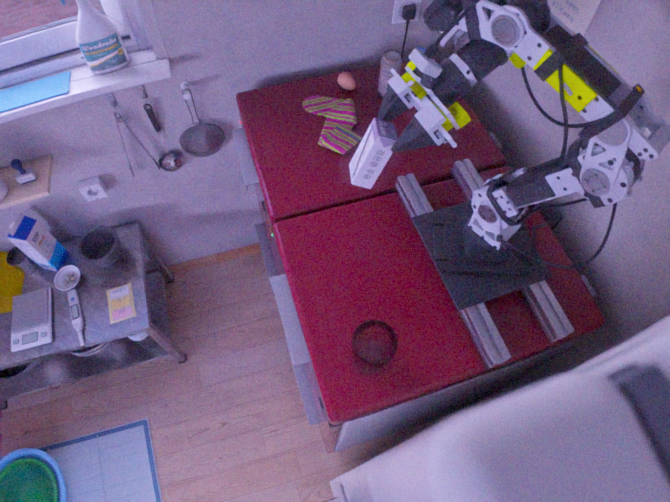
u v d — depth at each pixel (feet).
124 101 3.813
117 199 4.872
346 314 2.868
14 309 4.545
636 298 2.934
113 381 5.748
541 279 2.836
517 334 2.800
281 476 5.205
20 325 4.455
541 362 3.557
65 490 4.705
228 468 5.240
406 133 2.102
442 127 1.976
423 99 2.058
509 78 3.713
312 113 3.776
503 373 3.230
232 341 6.061
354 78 4.024
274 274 5.097
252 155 3.571
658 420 0.283
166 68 3.501
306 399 4.399
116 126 4.018
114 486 5.076
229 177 5.171
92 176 4.449
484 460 0.264
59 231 4.993
